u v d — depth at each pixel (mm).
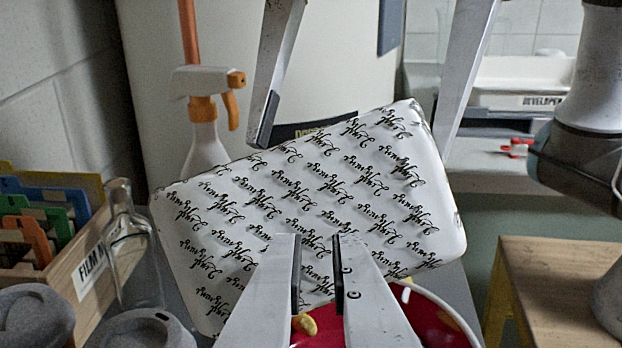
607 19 495
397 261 168
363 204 167
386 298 122
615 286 555
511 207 750
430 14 1203
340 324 488
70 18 808
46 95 752
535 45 1212
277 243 153
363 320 113
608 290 564
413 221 166
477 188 722
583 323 572
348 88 807
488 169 721
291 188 166
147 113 861
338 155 166
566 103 565
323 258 168
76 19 825
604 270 656
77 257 468
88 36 864
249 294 124
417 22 1215
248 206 167
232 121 553
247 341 106
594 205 566
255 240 167
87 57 863
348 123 167
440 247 168
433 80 1117
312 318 482
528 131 825
